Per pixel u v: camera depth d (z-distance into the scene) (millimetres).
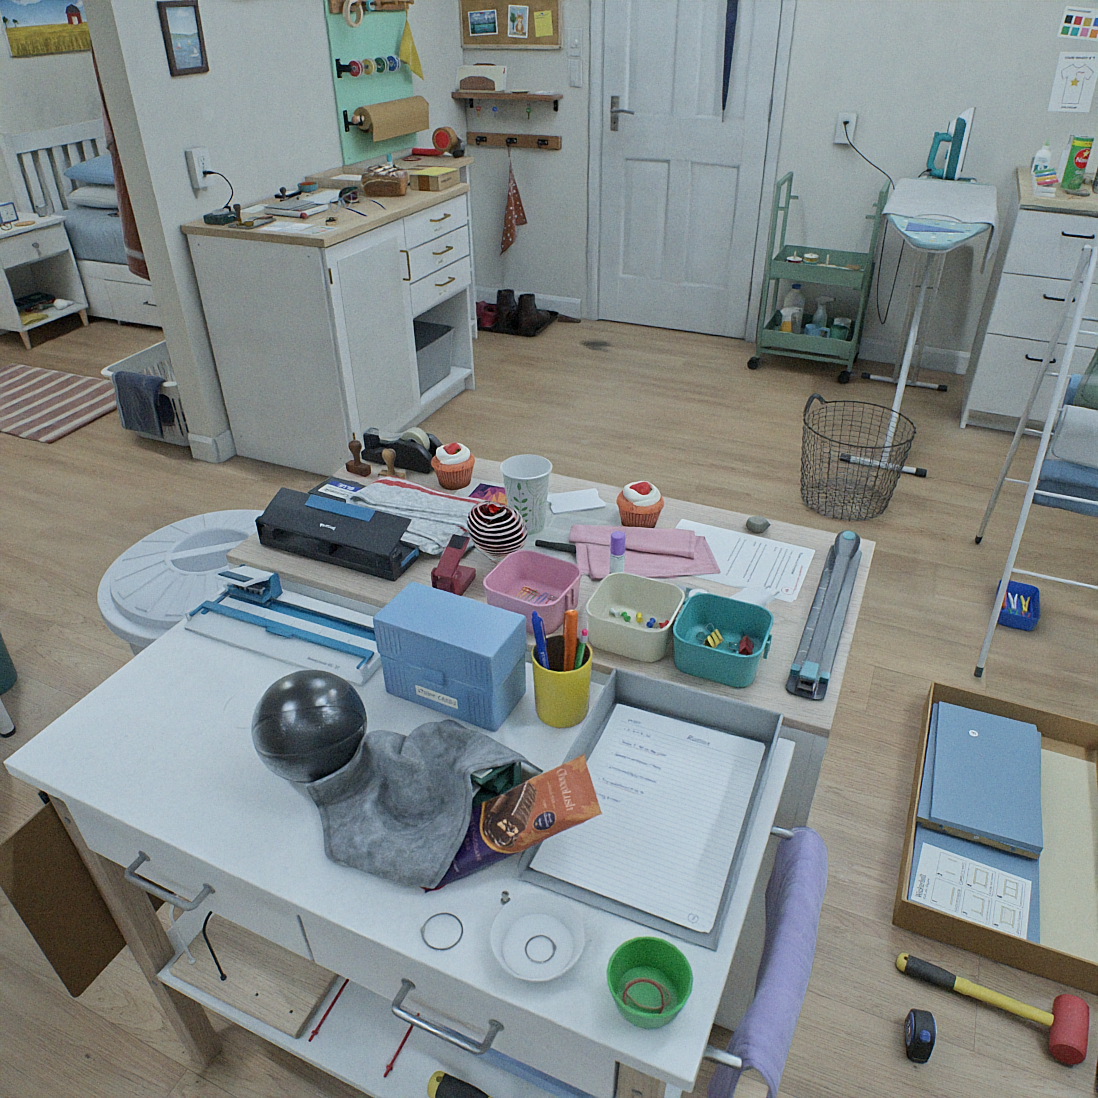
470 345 3616
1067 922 1574
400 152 3782
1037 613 2318
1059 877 1657
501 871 860
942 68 3279
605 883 839
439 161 3693
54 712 2092
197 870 923
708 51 3607
